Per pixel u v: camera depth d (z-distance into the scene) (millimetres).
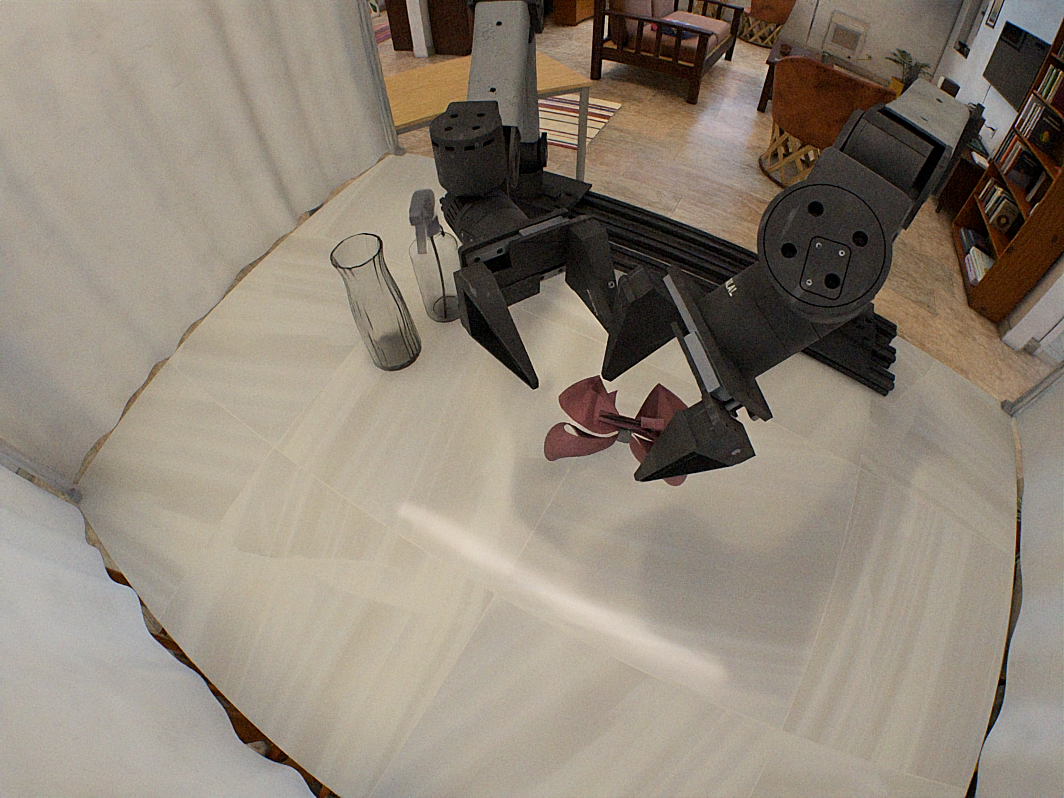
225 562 534
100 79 347
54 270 437
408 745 437
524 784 418
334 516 567
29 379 454
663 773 418
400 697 464
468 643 495
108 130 404
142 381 676
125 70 379
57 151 352
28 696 184
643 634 496
